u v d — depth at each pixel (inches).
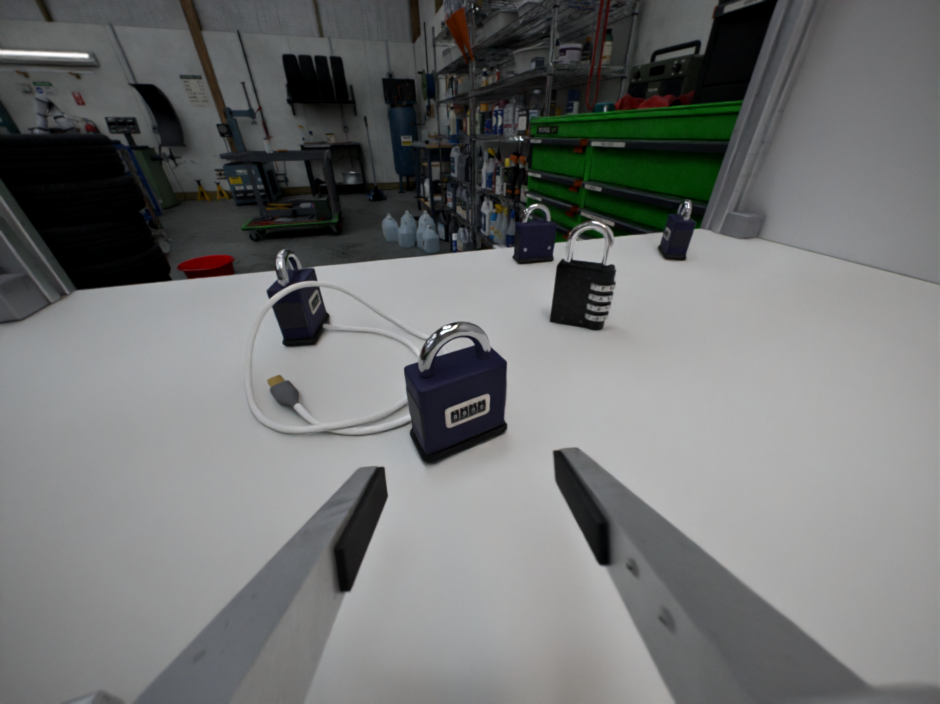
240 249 138.72
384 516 6.22
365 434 7.92
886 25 15.48
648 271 16.94
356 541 2.69
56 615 4.98
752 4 25.56
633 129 36.14
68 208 69.26
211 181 242.37
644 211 36.64
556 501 6.45
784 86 18.97
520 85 90.09
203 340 11.60
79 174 69.35
